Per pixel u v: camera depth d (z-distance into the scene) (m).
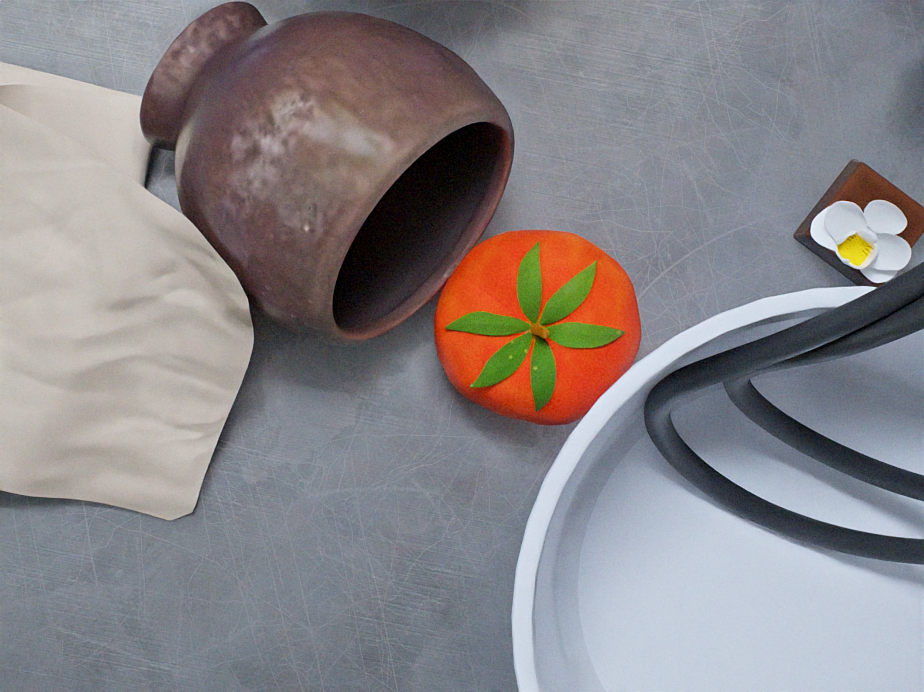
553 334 0.717
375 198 0.671
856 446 0.757
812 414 0.757
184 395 0.737
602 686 0.755
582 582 0.756
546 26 0.762
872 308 0.648
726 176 0.761
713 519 0.756
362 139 0.671
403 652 0.758
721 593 0.756
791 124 0.762
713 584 0.756
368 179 0.669
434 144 0.677
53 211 0.722
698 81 0.762
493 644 0.758
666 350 0.655
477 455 0.759
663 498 0.757
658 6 0.763
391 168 0.670
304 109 0.675
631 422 0.756
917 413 0.758
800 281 0.761
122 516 0.758
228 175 0.683
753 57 0.762
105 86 0.761
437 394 0.759
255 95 0.684
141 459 0.746
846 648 0.756
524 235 0.726
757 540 0.756
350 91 0.676
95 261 0.716
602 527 0.756
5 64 0.758
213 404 0.738
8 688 0.756
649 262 0.761
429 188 0.749
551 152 0.761
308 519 0.758
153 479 0.749
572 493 0.743
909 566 0.757
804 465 0.757
